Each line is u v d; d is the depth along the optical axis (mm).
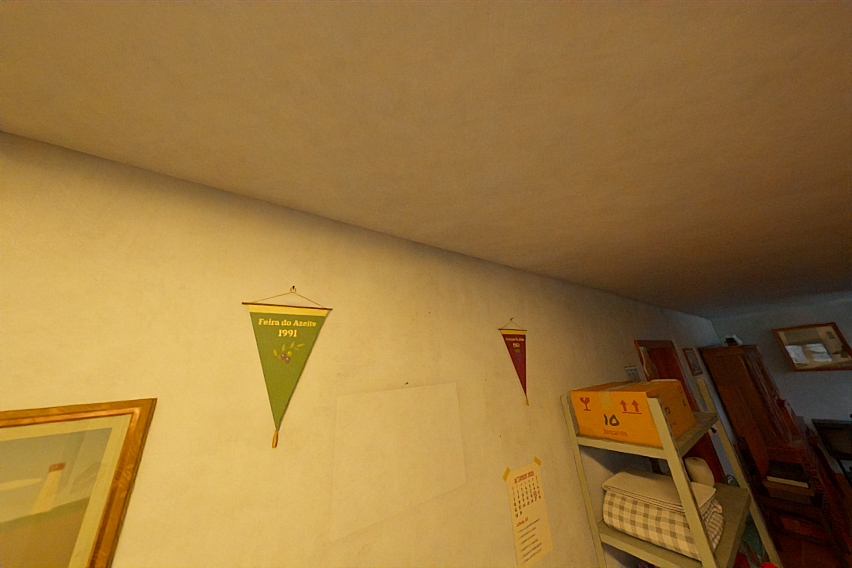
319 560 570
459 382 954
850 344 3596
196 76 447
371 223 911
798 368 3908
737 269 1836
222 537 500
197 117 513
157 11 368
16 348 436
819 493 2476
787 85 555
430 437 817
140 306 537
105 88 452
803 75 537
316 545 576
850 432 3331
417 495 736
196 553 475
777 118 634
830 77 546
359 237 906
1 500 381
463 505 807
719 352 3253
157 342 535
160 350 533
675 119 612
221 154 597
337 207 812
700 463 1310
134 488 459
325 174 680
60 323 471
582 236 1145
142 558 440
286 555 543
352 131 570
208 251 637
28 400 426
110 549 416
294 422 625
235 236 682
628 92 540
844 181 914
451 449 846
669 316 3104
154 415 500
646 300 2598
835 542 2178
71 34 383
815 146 737
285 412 621
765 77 534
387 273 925
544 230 1064
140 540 445
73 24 373
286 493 575
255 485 550
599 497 1210
